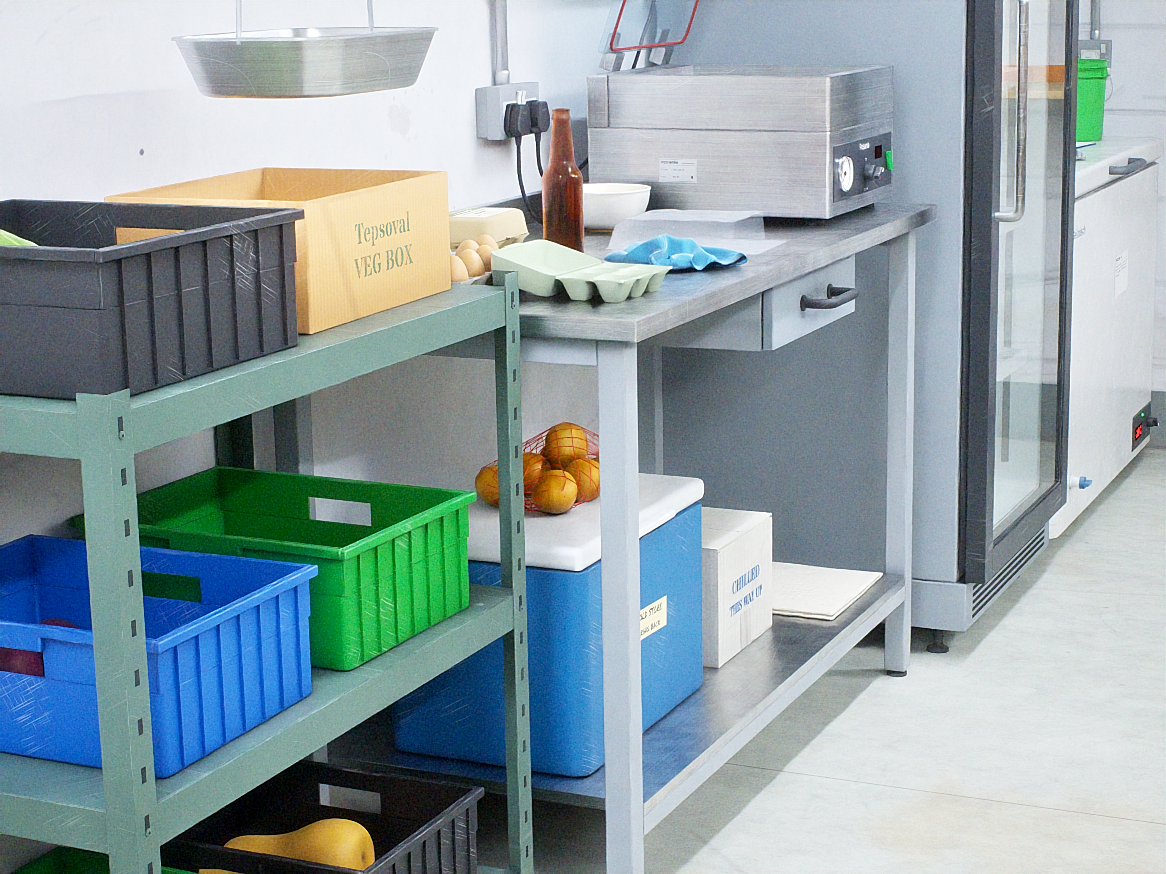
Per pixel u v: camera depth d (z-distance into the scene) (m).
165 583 2.686
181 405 2.186
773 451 4.312
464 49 3.612
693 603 3.445
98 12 2.740
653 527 3.234
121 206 2.496
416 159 3.495
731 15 4.168
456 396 3.675
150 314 2.181
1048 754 3.744
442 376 3.626
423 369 3.566
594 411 4.182
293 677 2.475
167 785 2.245
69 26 2.691
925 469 4.188
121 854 2.178
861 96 3.795
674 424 4.389
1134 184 5.417
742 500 4.360
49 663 2.290
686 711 3.396
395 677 2.621
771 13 4.134
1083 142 5.507
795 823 3.472
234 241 2.296
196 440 3.003
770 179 3.714
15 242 2.350
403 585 2.688
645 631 3.276
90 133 2.744
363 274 2.606
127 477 2.110
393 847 2.978
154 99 2.859
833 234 3.612
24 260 2.140
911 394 4.057
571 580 3.065
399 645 2.691
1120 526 5.202
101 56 2.752
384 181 2.827
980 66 3.990
